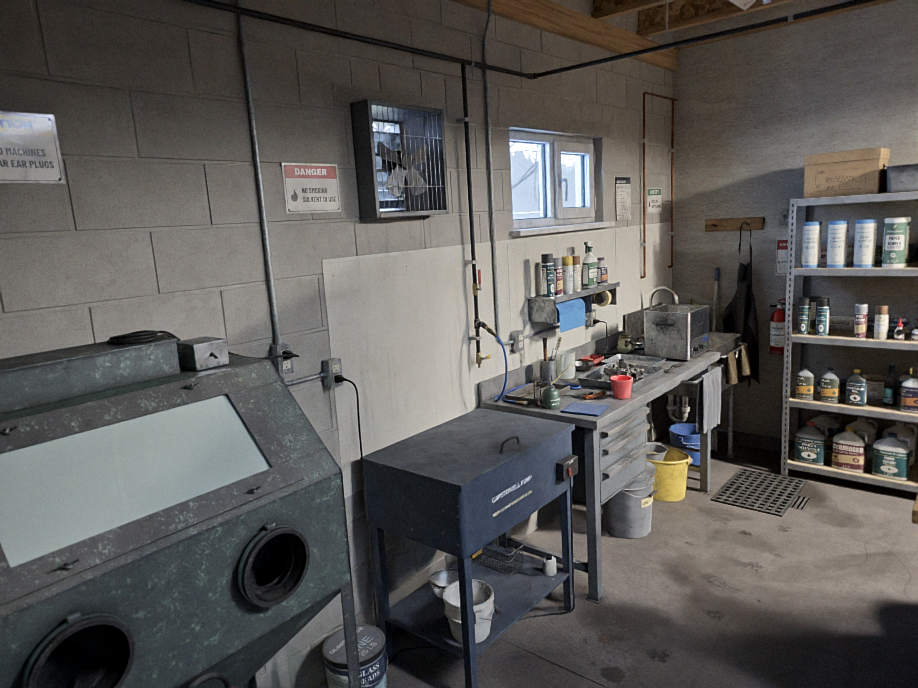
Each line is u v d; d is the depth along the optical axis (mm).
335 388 2592
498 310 3355
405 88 2776
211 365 1824
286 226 2370
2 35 1692
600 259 3952
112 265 1925
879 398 4192
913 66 3957
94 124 1864
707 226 4843
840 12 4135
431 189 2912
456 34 2998
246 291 2264
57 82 1789
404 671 2704
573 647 2789
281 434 1745
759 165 4569
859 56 4112
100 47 1864
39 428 1423
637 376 3508
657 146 4729
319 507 1717
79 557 1298
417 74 2825
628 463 3188
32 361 1554
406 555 2984
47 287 1802
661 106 4730
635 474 3341
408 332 2887
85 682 1341
